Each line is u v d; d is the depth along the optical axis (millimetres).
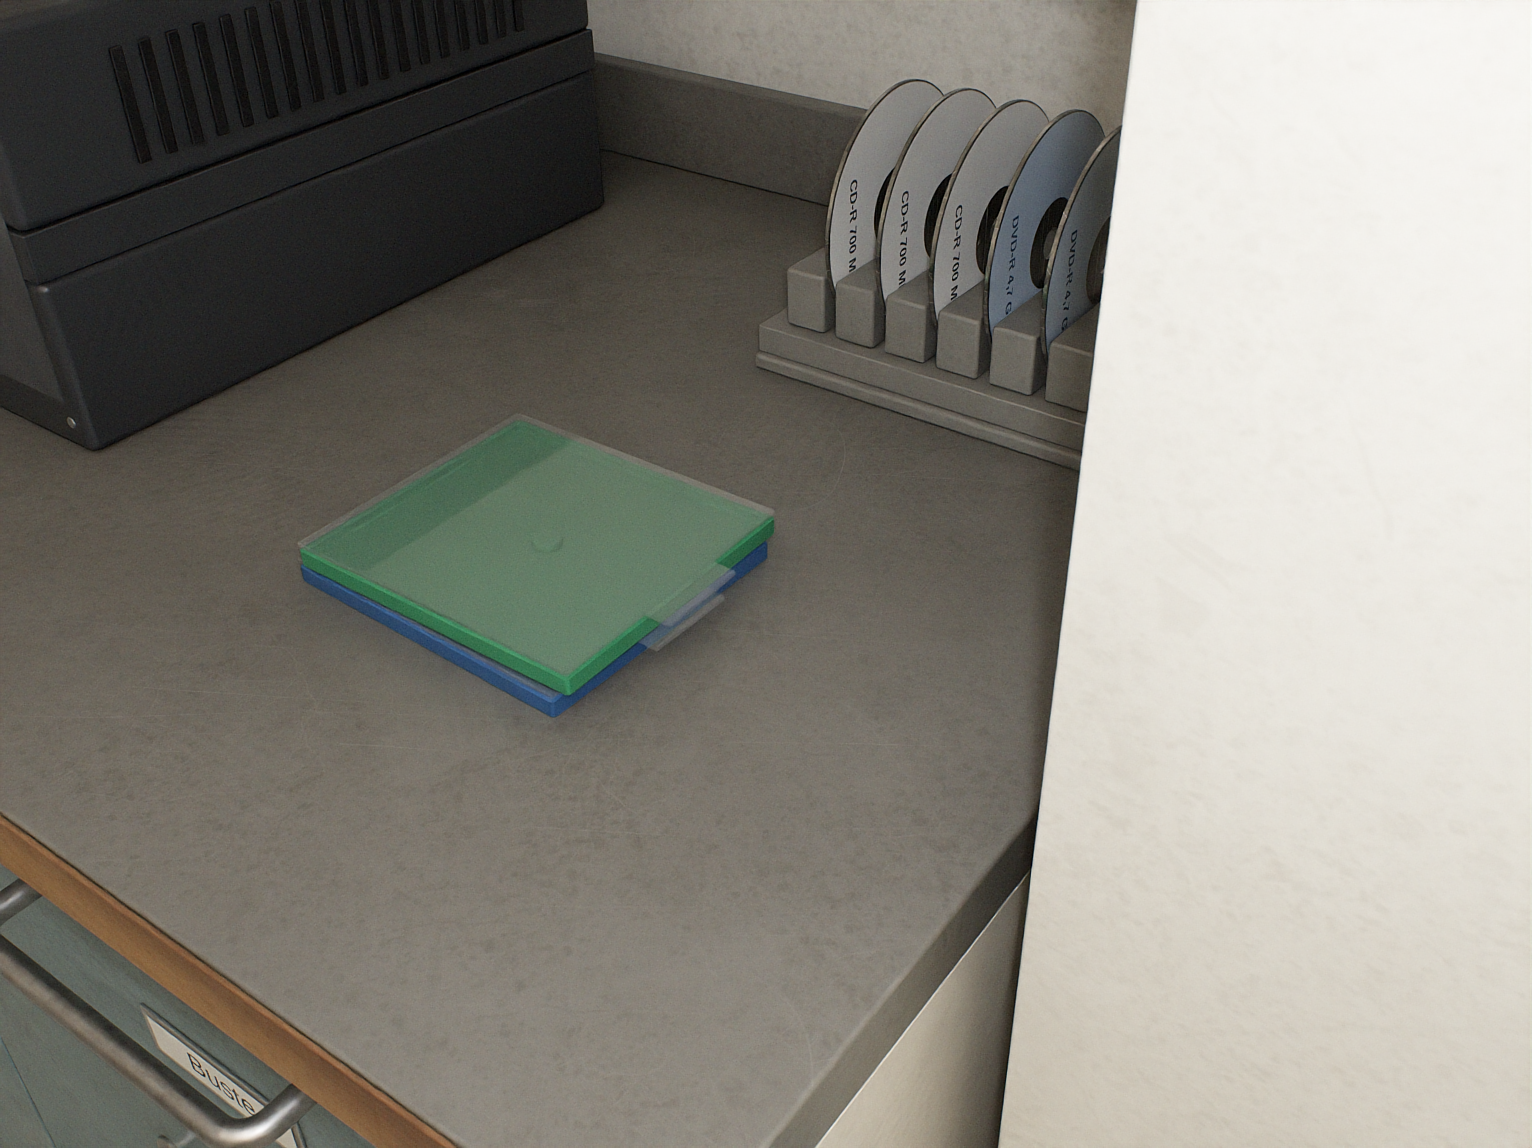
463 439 692
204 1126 484
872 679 545
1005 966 523
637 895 462
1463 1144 379
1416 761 333
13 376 694
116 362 678
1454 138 265
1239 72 282
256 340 737
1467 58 258
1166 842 390
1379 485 306
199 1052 581
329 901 463
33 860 493
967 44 856
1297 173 285
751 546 591
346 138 741
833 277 705
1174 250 307
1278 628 337
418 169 786
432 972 439
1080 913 423
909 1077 474
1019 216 653
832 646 562
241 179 700
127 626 580
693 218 903
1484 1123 372
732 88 915
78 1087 745
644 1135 394
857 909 456
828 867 470
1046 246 732
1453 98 262
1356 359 296
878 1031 433
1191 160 296
